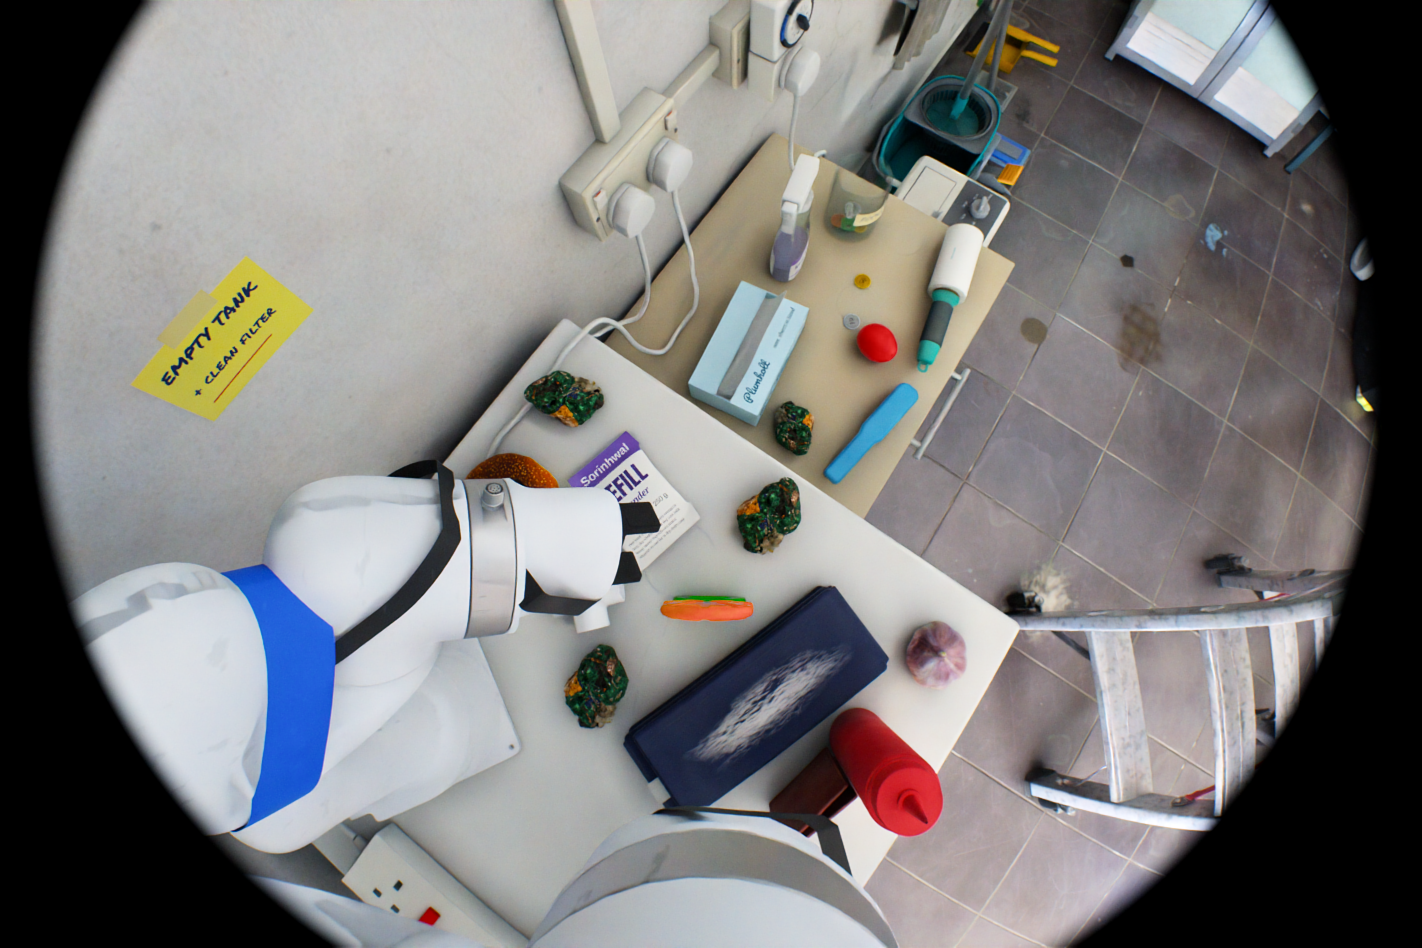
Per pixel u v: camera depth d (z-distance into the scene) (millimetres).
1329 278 1683
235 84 276
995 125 1602
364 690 252
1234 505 1482
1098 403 1595
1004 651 531
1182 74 1821
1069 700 1361
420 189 433
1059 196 1812
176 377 335
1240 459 1520
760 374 762
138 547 365
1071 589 1445
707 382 762
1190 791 1256
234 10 253
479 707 491
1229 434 1545
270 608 206
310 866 523
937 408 1614
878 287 862
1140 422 1572
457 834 499
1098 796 1092
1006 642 533
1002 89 1962
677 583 565
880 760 376
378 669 250
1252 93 1685
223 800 175
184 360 334
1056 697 1365
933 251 876
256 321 369
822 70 1030
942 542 1502
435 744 445
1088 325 1670
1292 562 1417
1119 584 1441
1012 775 1315
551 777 514
